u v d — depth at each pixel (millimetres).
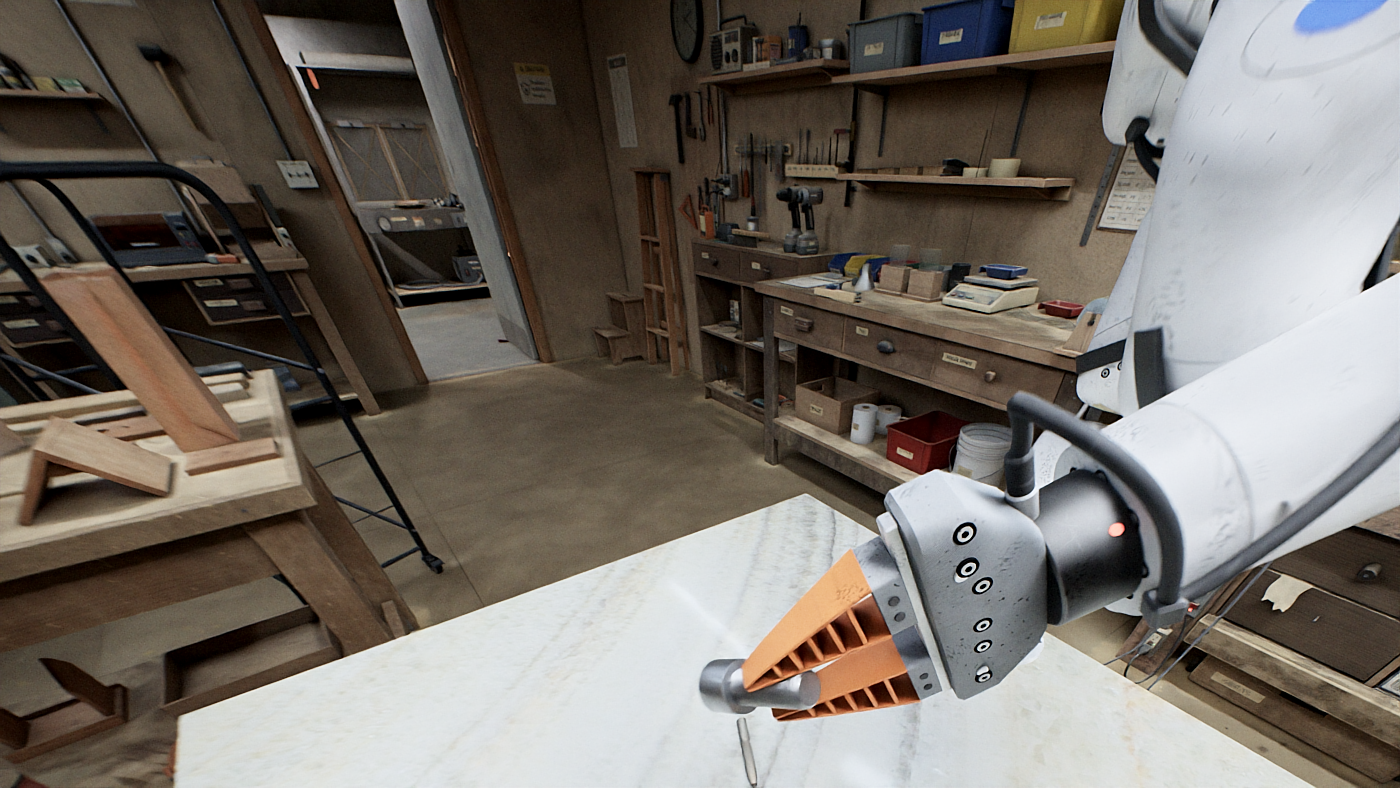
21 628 892
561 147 3773
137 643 1928
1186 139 168
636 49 3204
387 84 5441
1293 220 161
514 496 2757
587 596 863
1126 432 178
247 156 3006
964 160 2060
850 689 239
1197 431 165
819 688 234
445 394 3937
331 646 1567
